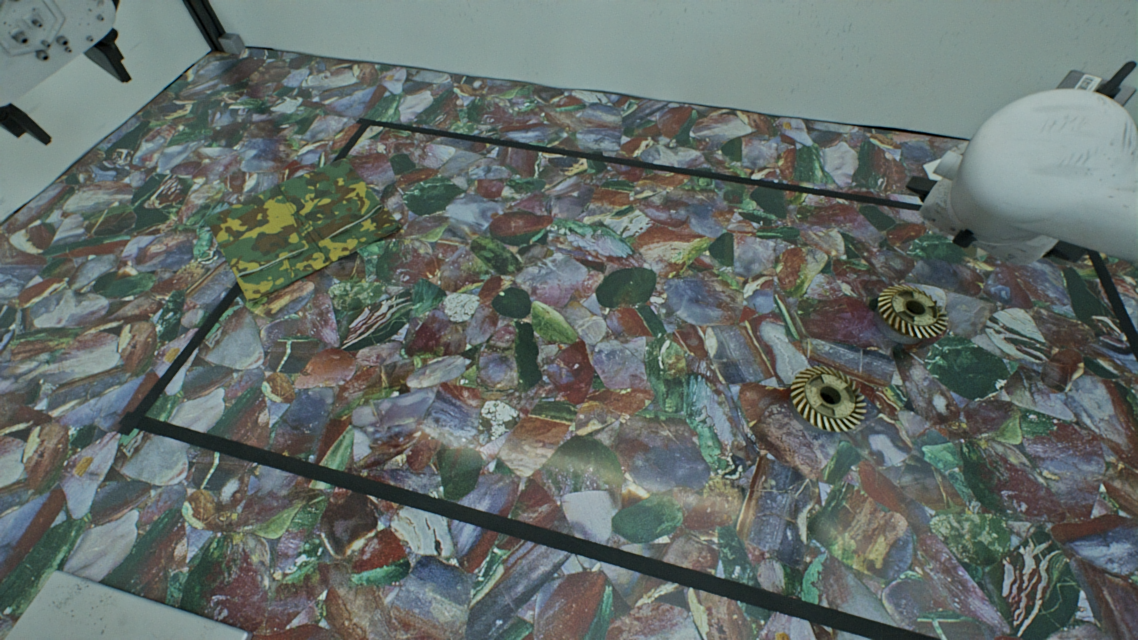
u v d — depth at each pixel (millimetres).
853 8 703
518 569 468
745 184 757
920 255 674
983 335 603
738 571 464
